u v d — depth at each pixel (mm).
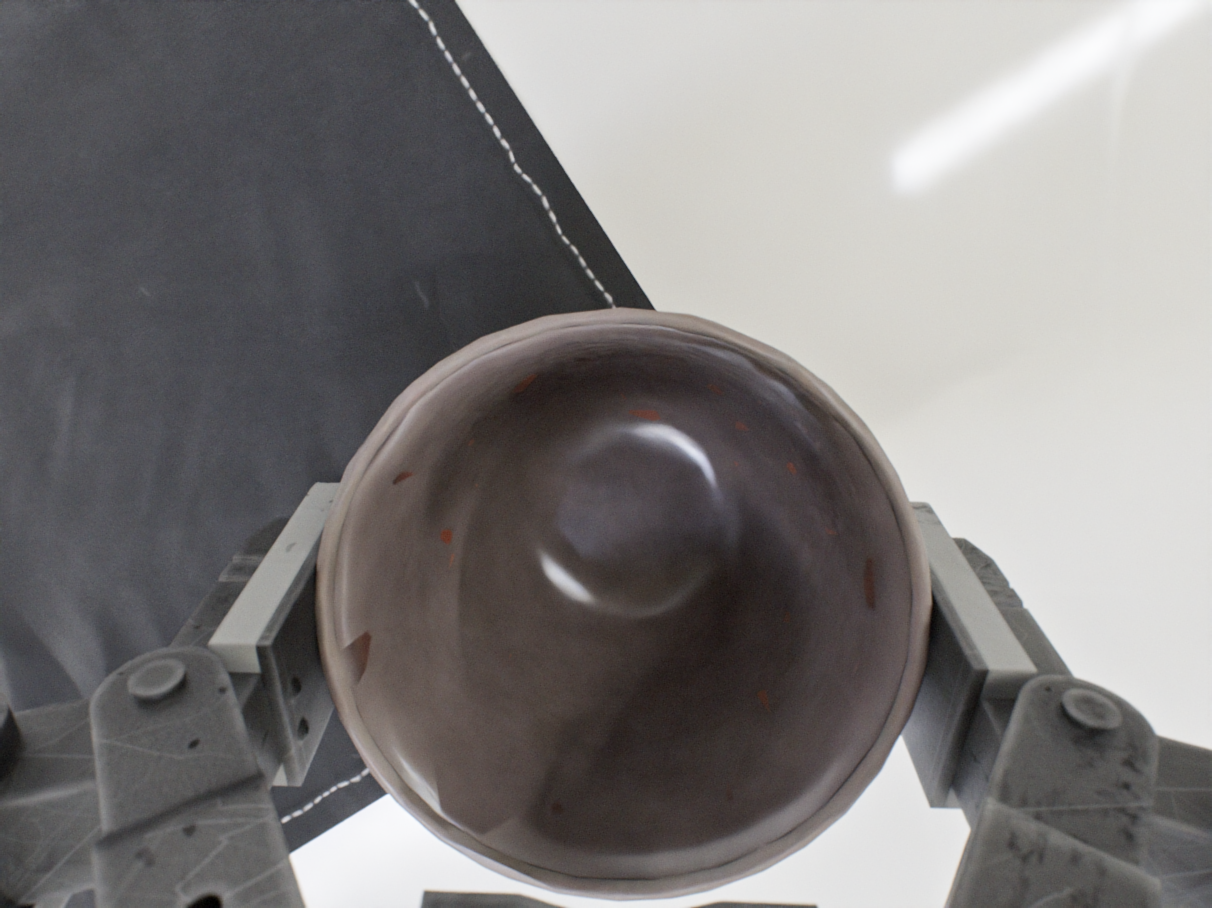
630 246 160
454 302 163
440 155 159
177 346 167
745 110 155
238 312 166
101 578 176
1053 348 158
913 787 172
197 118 161
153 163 163
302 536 104
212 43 159
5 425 172
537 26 156
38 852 76
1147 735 76
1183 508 161
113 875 56
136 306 167
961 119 153
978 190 155
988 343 159
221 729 74
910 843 174
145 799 68
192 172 162
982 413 161
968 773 89
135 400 170
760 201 158
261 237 163
